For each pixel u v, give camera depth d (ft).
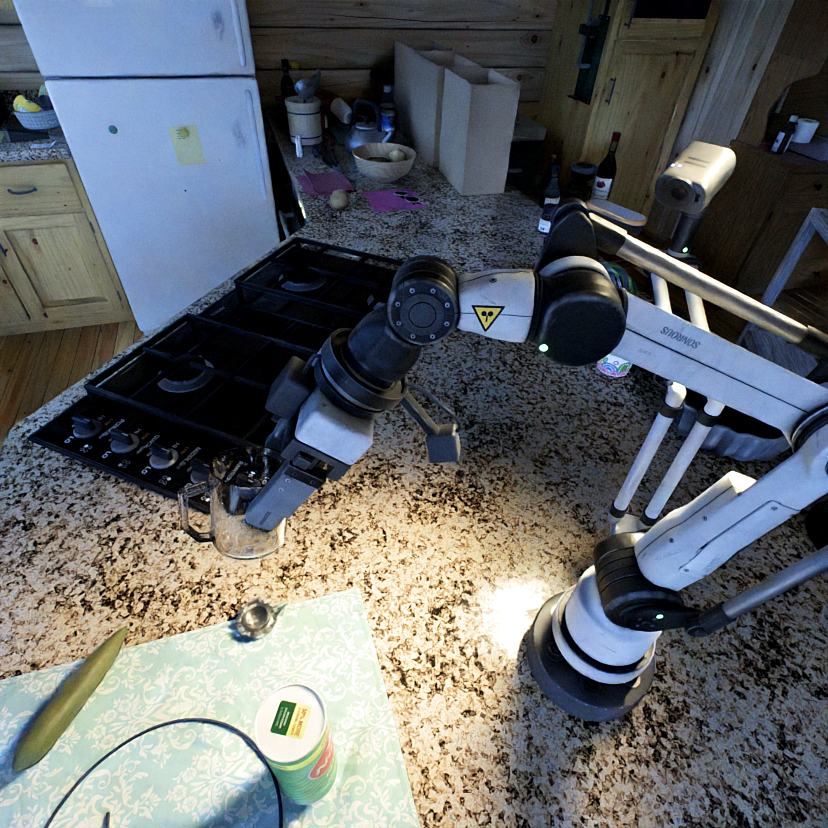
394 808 1.897
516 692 2.210
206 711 2.103
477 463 3.165
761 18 8.198
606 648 1.904
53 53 6.023
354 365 1.173
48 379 8.123
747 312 1.255
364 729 2.081
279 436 1.525
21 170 7.181
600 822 1.895
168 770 1.952
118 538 2.676
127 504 2.833
